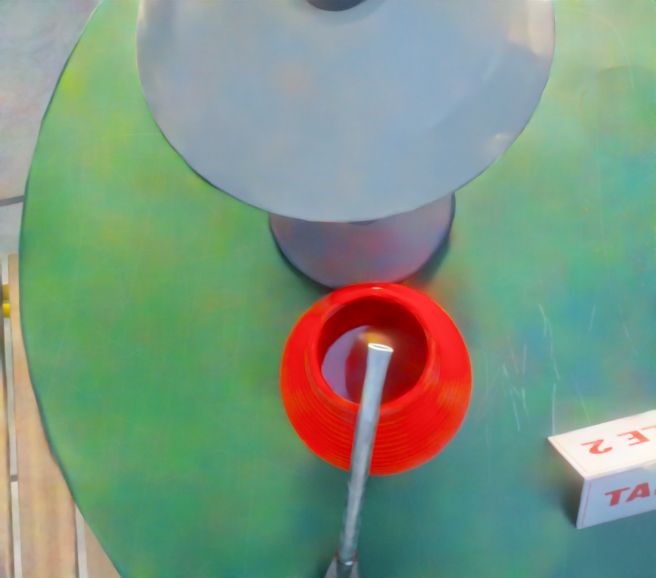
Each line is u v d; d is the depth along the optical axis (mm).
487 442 439
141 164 495
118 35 519
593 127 481
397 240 456
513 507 429
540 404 442
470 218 472
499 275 462
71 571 674
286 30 271
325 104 268
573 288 457
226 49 276
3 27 1359
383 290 350
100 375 463
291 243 462
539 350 449
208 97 277
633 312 451
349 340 450
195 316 468
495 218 471
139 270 477
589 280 458
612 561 419
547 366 447
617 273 458
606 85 488
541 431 438
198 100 279
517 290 459
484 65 272
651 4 500
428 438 377
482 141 277
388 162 271
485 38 273
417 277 465
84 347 467
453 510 431
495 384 446
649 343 446
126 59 514
